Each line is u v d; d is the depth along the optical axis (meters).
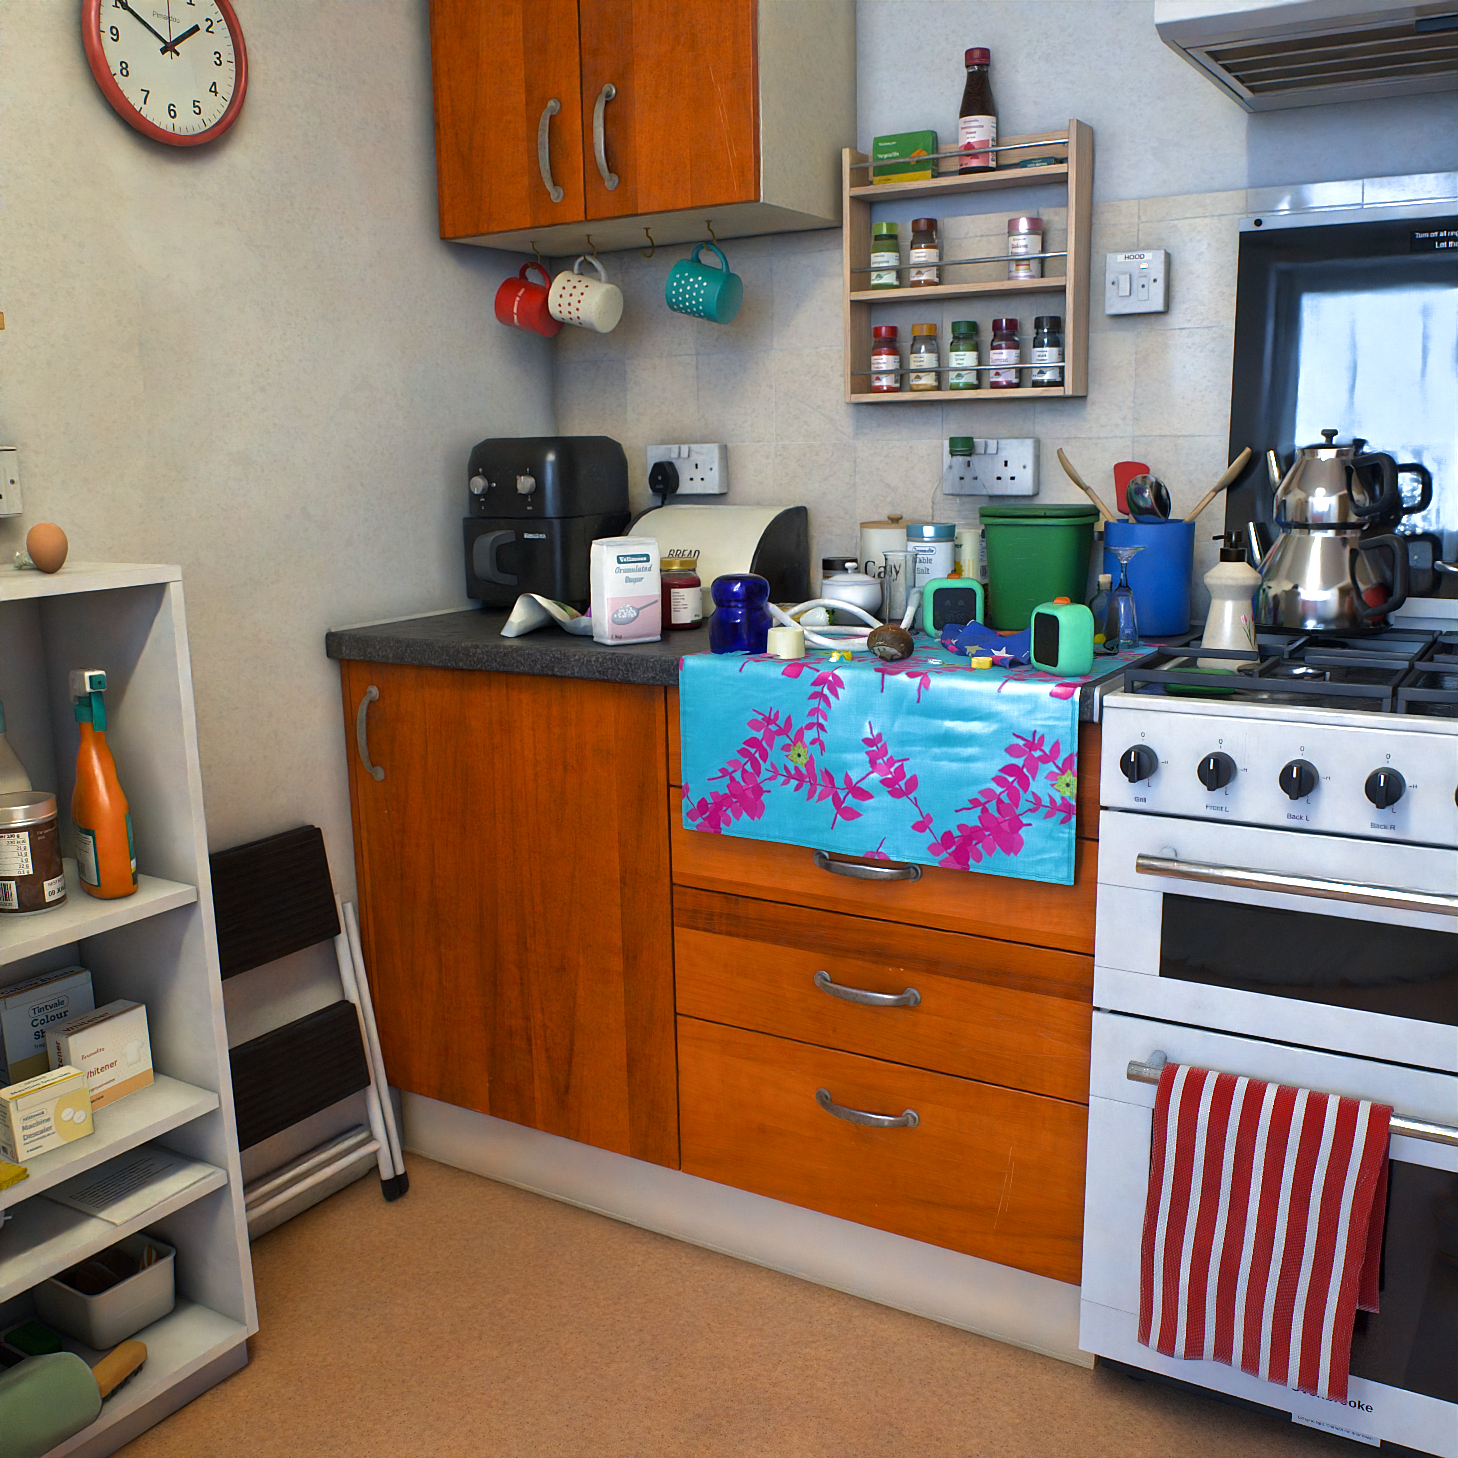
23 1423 1.543
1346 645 1.823
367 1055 2.274
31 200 1.749
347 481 2.237
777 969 1.920
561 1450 1.717
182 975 1.777
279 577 2.140
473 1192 2.330
